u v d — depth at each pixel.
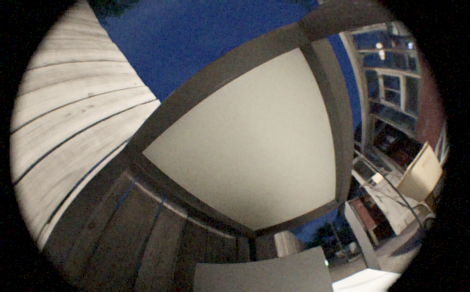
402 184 0.275
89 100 0.275
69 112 0.188
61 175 0.129
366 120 1.491
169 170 0.361
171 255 0.292
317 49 0.141
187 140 0.303
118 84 0.443
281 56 0.194
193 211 0.407
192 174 0.366
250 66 0.172
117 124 0.385
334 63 0.149
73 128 0.200
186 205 0.385
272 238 1.116
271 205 0.463
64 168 0.144
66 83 0.164
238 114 0.267
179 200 0.370
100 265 0.094
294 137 0.294
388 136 1.422
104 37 0.348
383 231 0.884
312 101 0.242
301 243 2.697
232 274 0.147
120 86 0.454
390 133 1.485
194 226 0.472
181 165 0.348
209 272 0.166
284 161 0.336
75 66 0.192
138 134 0.240
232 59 0.166
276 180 0.378
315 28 0.098
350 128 0.222
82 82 0.240
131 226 0.256
